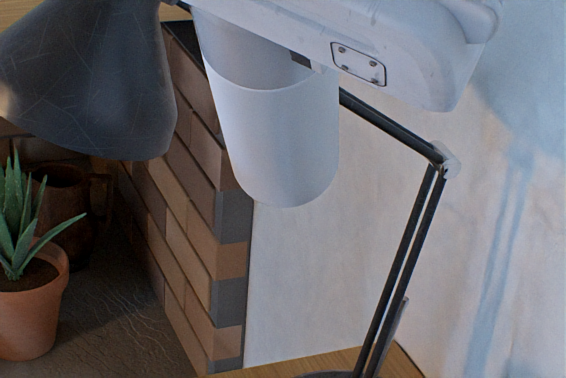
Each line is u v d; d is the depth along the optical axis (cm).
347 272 107.8
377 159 98.0
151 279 171.5
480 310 83.4
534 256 75.2
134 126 57.9
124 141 57.8
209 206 134.4
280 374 92.1
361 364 81.3
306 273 118.7
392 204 96.2
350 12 29.0
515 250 77.5
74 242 169.3
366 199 101.3
